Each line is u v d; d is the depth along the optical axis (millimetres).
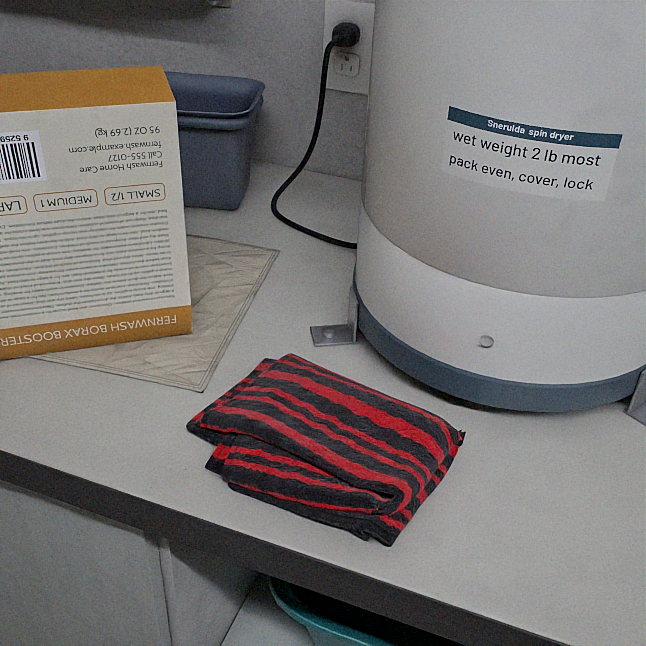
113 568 723
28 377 711
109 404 685
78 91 640
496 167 551
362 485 570
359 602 568
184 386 706
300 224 968
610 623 526
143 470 623
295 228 955
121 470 622
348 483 585
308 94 1040
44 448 639
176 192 677
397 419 628
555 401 657
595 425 687
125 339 752
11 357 727
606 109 508
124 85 656
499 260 589
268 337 774
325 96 1033
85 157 636
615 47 485
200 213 982
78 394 694
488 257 592
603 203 548
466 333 638
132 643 792
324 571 563
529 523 593
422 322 660
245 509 594
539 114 519
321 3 966
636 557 571
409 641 935
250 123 915
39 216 654
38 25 1135
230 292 835
